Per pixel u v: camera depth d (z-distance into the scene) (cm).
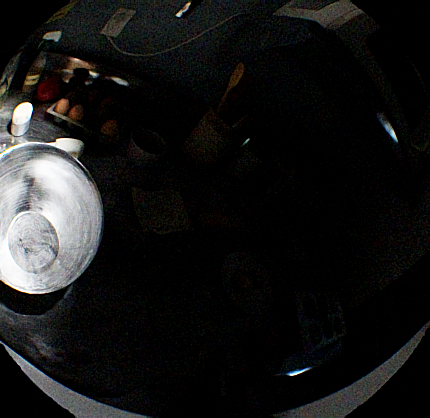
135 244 39.6
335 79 35.4
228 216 54.2
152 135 54.3
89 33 42.3
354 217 83.4
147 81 58.7
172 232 46.5
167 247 43.6
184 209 51.4
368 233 74.7
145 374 25.5
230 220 53.7
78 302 26.9
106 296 30.6
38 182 28.8
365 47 18.6
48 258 27.2
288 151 86.5
